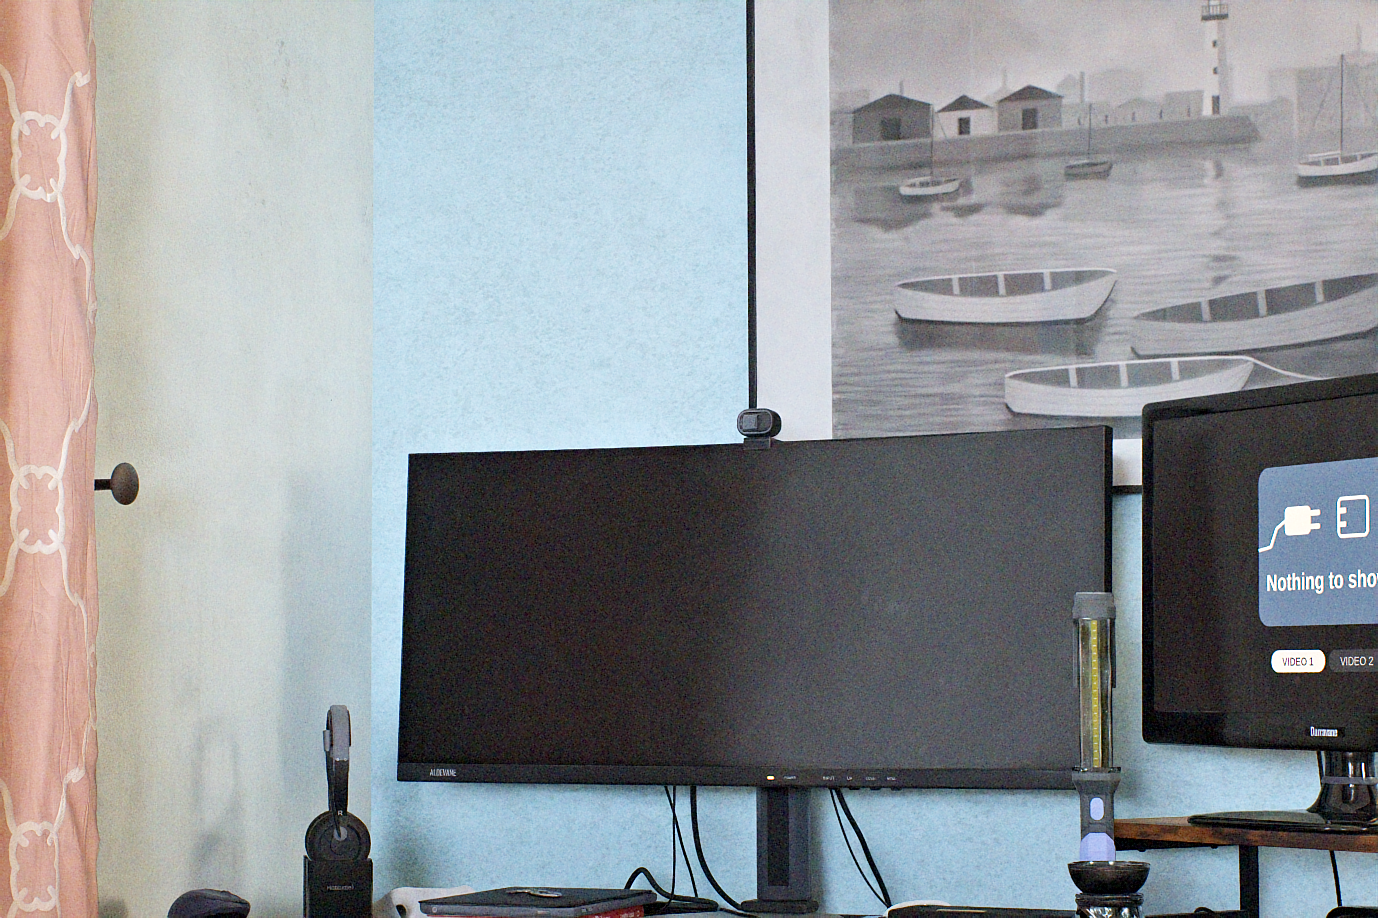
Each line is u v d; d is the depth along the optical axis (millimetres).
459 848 3612
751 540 3224
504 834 3589
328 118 3630
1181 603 3036
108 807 3166
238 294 3432
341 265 3646
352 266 3670
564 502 3320
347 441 3645
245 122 3458
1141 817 3271
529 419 3612
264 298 3483
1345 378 2831
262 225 3484
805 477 3206
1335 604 2832
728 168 3527
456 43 3689
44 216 2898
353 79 3688
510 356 3629
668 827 3501
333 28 3648
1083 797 2810
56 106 2915
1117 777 2804
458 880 3610
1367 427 2805
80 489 2939
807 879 3275
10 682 2851
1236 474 2970
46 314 2897
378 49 3734
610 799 3534
